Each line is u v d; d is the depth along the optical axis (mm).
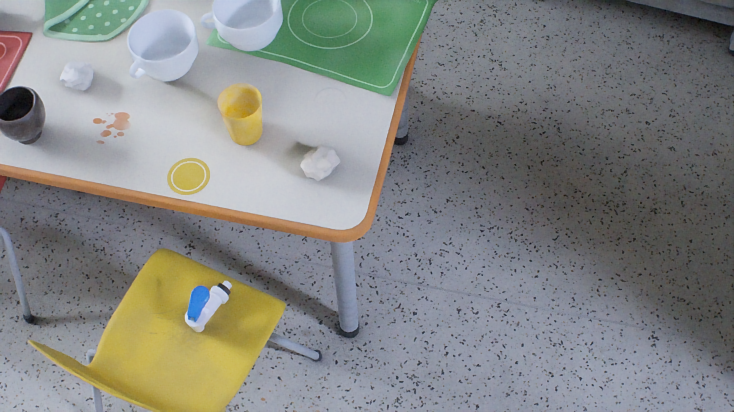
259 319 1657
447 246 2043
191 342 1643
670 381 1866
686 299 1958
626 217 2064
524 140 2176
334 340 1941
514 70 2280
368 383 1892
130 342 1645
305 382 1897
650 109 2211
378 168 1554
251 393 1888
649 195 2091
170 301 1682
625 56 2295
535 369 1893
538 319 1949
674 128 2181
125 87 1657
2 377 1916
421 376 1895
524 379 1883
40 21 1749
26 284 2027
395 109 1613
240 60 1678
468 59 2301
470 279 2001
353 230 1497
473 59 2301
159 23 1656
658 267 1999
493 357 1910
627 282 1984
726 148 2149
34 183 2161
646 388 1861
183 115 1621
